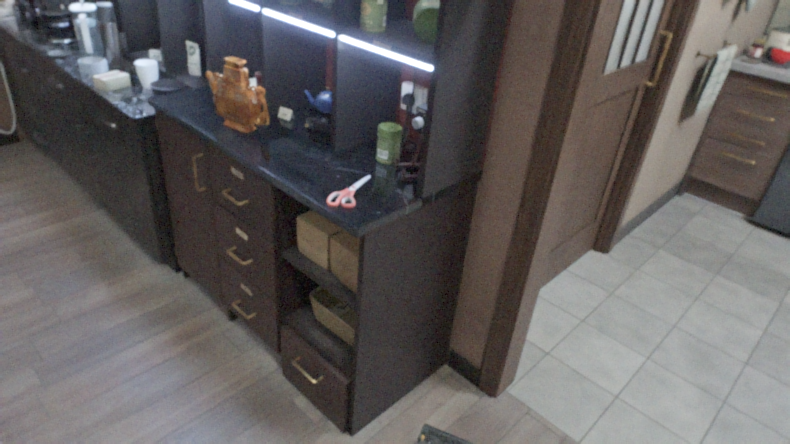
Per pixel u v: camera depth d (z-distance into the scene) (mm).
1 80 3271
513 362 1993
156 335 2157
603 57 1440
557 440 1893
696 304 2617
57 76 2542
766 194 3204
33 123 3163
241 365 2062
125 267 2500
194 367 2035
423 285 1749
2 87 3290
